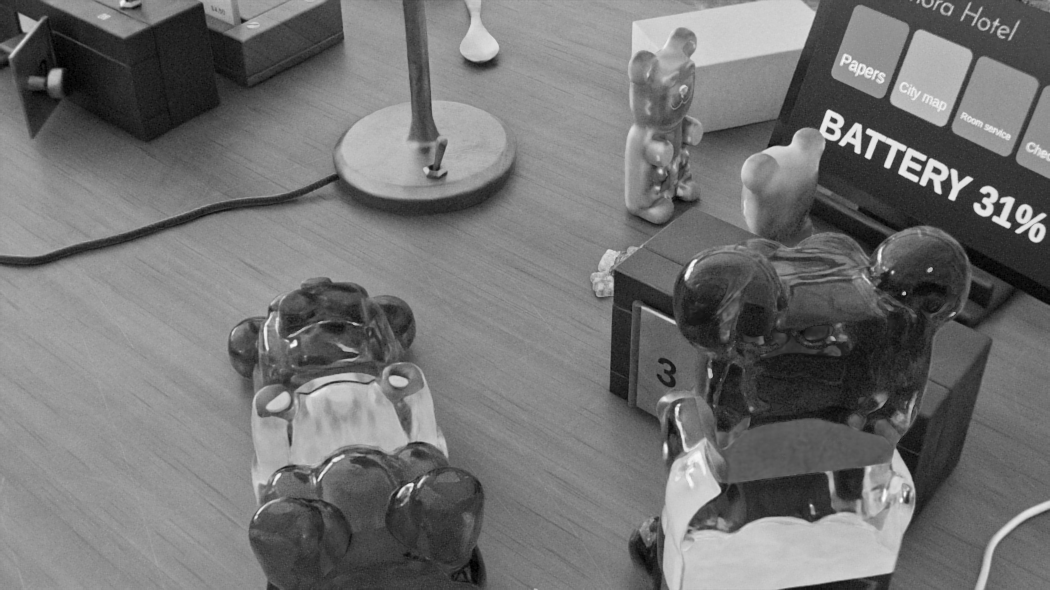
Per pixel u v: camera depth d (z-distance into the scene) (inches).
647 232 34.78
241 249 34.62
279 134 39.29
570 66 42.22
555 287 32.99
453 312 32.29
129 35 37.05
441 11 45.69
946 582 25.10
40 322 32.35
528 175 37.12
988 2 30.81
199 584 25.59
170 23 37.99
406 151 36.70
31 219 36.06
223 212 36.04
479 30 43.67
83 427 29.26
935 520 26.42
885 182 33.19
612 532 26.49
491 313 32.23
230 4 41.27
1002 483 27.16
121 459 28.43
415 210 35.57
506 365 30.68
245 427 29.19
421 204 35.40
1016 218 30.73
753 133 38.69
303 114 40.21
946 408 24.65
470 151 36.67
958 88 31.56
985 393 29.42
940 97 31.92
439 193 35.36
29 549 26.33
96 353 31.34
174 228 35.49
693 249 28.04
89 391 30.24
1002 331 31.16
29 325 32.26
